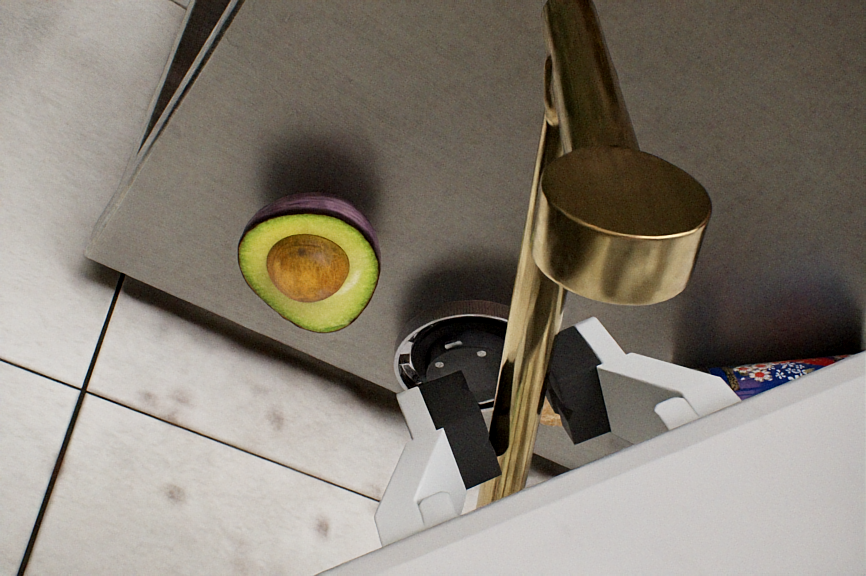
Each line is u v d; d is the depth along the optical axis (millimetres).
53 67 630
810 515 125
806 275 521
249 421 550
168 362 539
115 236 497
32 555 426
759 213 488
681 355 570
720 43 416
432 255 509
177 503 488
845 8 404
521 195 479
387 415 624
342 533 542
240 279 521
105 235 497
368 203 482
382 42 415
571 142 119
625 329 553
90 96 635
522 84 431
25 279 514
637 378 169
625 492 137
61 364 496
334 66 423
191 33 643
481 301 513
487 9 404
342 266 458
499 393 180
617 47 417
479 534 138
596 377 178
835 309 542
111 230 494
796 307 540
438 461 170
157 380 527
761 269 518
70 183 577
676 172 109
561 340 186
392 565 138
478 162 463
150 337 542
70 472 462
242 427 544
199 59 431
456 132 450
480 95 435
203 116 442
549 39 148
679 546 127
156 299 562
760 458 135
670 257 100
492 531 138
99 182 592
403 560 138
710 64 424
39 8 657
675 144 456
